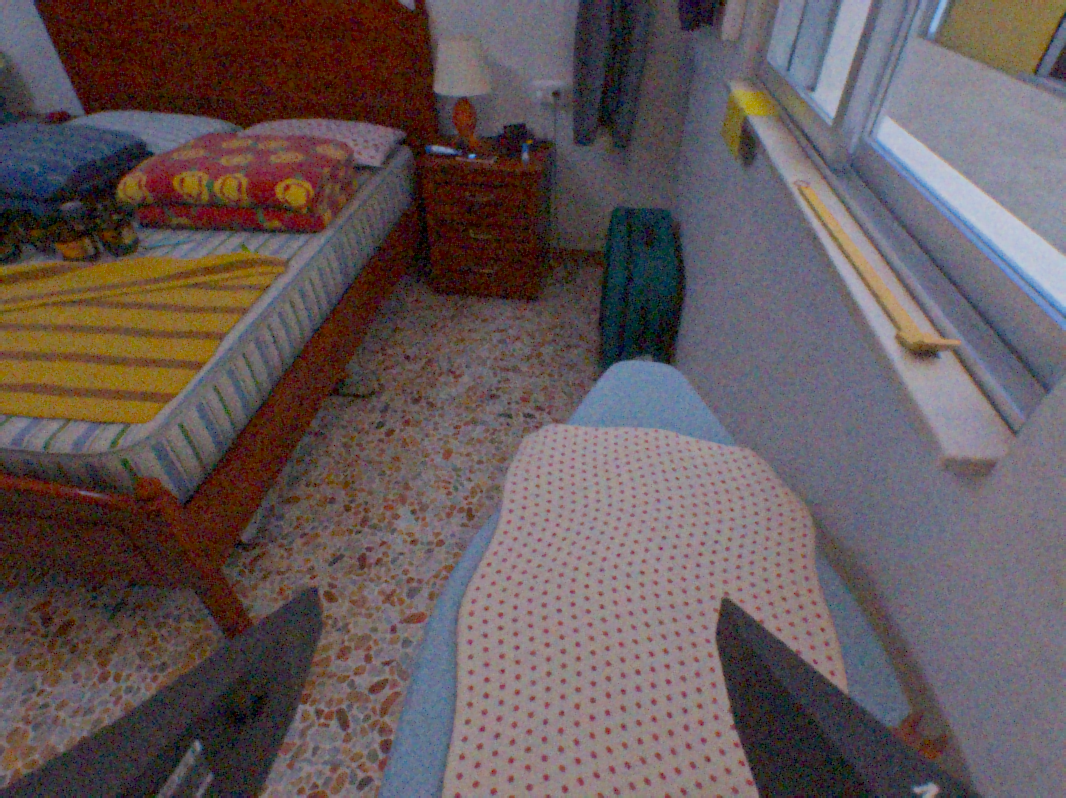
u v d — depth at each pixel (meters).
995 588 0.417
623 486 0.581
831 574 0.508
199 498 1.167
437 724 0.410
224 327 1.348
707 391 1.459
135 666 1.301
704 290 1.616
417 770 0.388
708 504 0.565
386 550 1.545
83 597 1.428
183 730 0.074
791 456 0.841
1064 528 0.362
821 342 0.768
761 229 1.100
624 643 0.456
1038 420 0.391
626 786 0.382
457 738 0.402
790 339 0.888
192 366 1.236
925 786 0.068
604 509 0.559
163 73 2.428
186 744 0.075
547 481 0.583
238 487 1.282
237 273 1.531
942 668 0.467
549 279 2.692
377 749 1.179
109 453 1.064
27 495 1.047
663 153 2.448
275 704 0.095
